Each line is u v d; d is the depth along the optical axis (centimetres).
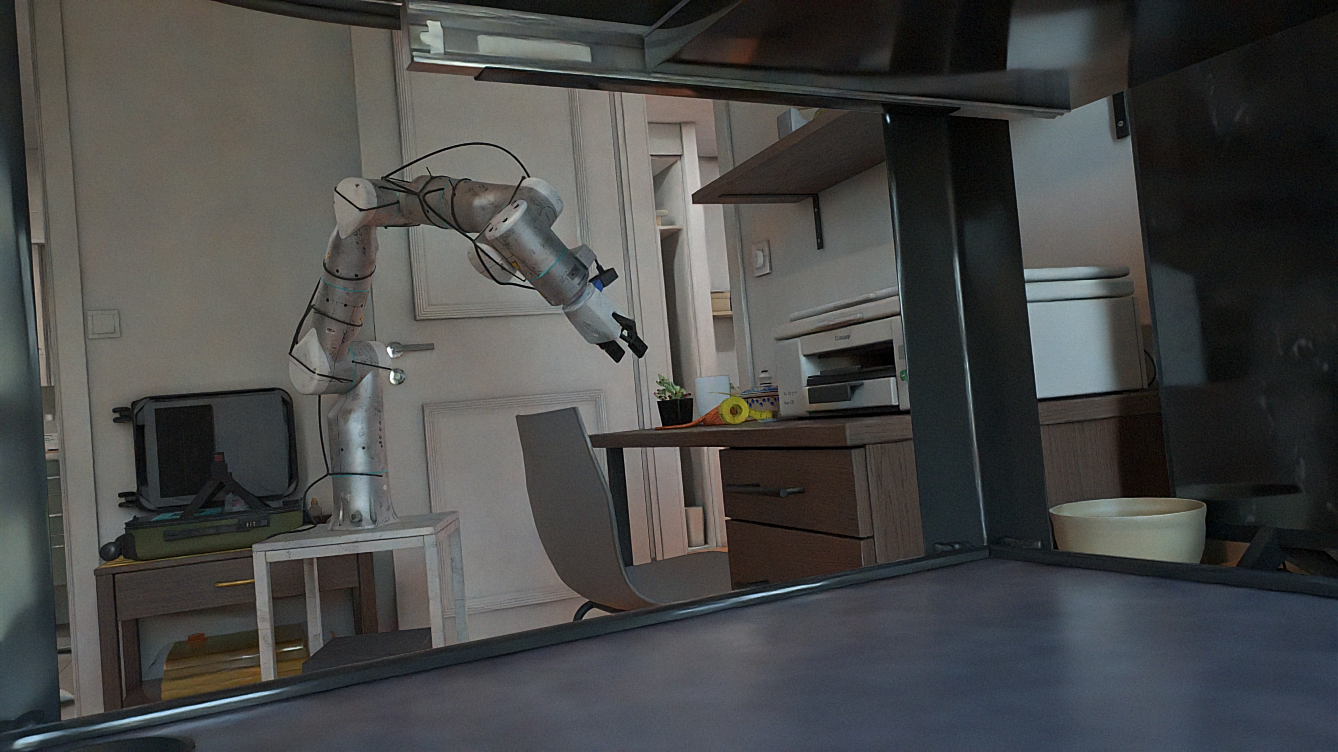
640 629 51.7
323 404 324.3
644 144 361.0
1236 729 30.3
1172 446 117.7
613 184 351.9
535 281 187.7
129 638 295.3
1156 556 106.8
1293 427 103.7
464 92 334.8
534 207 195.2
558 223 343.3
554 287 187.7
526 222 182.4
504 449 331.1
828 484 123.5
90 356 301.8
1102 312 132.7
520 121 341.0
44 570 41.4
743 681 40.2
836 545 122.8
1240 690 33.9
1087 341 131.4
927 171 65.8
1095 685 35.8
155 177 311.5
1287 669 35.8
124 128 309.4
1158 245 117.6
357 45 323.8
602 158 351.1
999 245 63.3
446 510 323.0
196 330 312.5
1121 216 149.7
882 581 59.1
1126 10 46.3
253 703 43.1
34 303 42.0
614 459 213.1
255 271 319.9
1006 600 51.0
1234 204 108.2
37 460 41.6
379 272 321.2
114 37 310.3
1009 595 52.1
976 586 55.2
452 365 327.3
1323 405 100.7
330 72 332.5
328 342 220.0
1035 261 166.9
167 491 297.2
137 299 307.3
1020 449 62.8
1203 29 50.0
